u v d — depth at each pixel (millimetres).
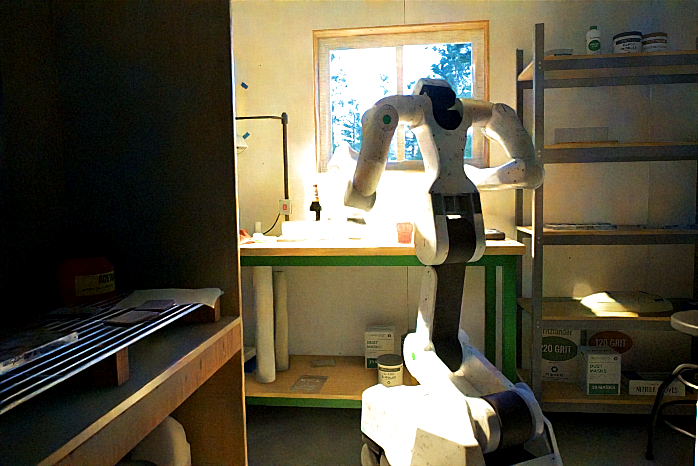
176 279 1522
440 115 1692
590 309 2312
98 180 1528
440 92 1700
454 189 1671
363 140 1607
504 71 2558
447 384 1580
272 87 2710
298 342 2798
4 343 911
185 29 1461
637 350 2580
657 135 2492
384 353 2505
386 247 2087
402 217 2676
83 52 1504
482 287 2652
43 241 1461
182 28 1462
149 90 1488
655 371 2556
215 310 1442
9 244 1334
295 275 2771
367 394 1757
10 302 1335
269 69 2705
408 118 1645
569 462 1972
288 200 2628
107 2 1484
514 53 2546
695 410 2179
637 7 2460
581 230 2222
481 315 2664
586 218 2563
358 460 2022
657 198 2514
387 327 2579
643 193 2520
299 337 2795
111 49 1493
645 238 2152
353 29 2635
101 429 820
